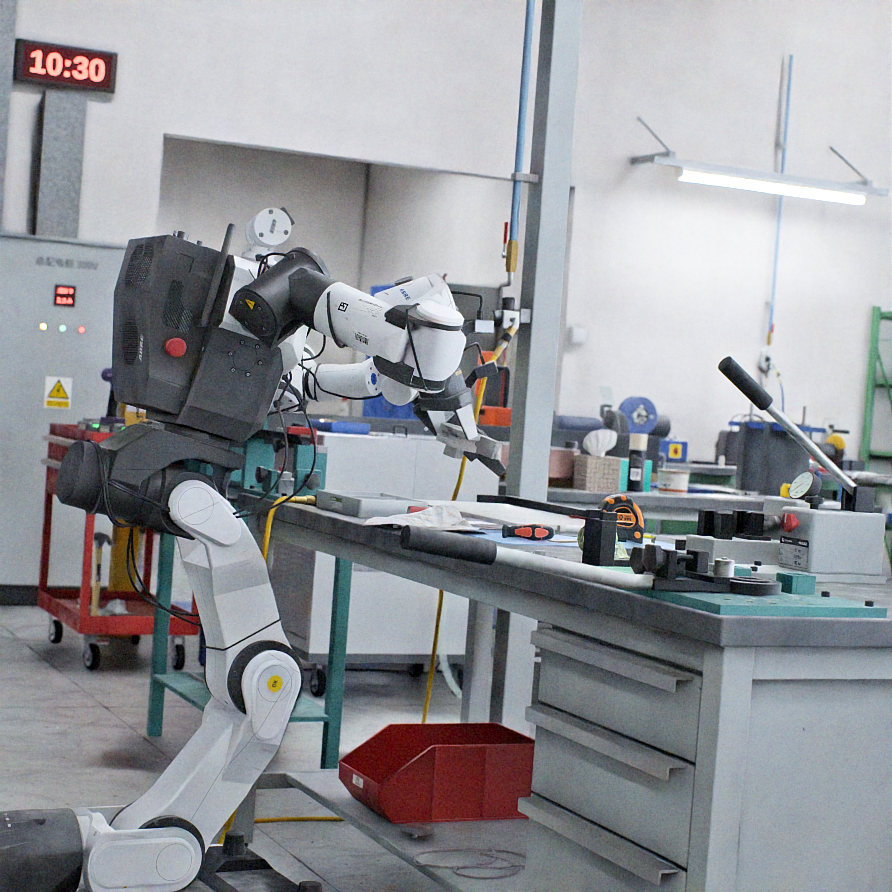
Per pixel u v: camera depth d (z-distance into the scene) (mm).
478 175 9458
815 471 9528
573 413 9710
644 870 2505
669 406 9962
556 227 4477
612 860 2586
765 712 2503
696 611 2431
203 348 3021
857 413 10502
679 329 9962
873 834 2594
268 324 2902
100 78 8501
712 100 9973
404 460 6431
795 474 7447
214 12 8757
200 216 12486
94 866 2989
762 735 2503
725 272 10068
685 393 10001
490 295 10850
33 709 5783
